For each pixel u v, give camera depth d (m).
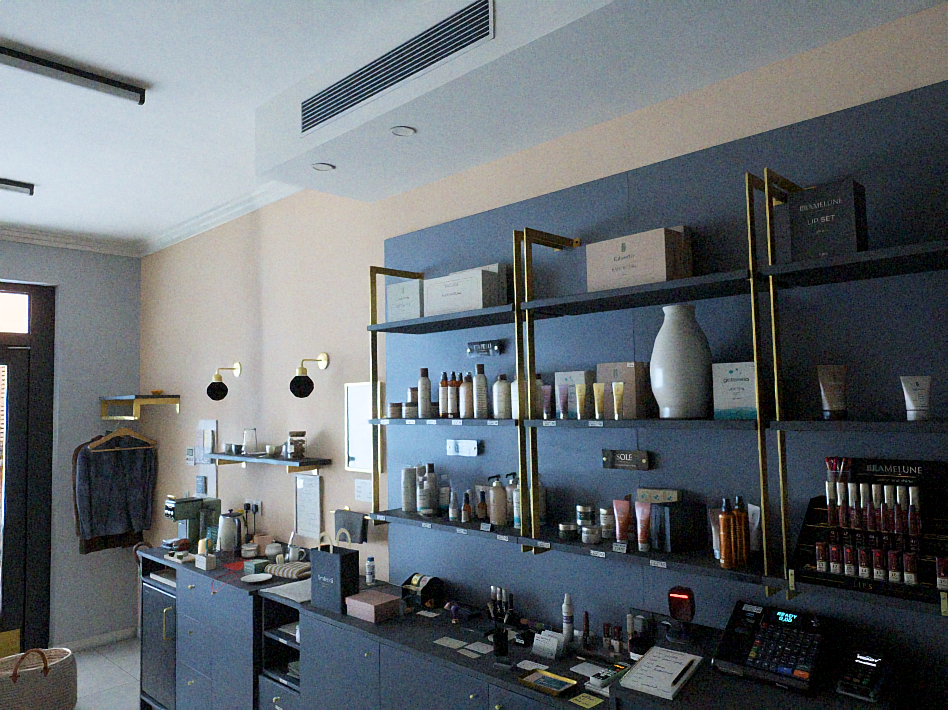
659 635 2.101
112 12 2.144
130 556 5.114
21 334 4.817
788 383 1.890
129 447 4.806
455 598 2.767
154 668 3.710
